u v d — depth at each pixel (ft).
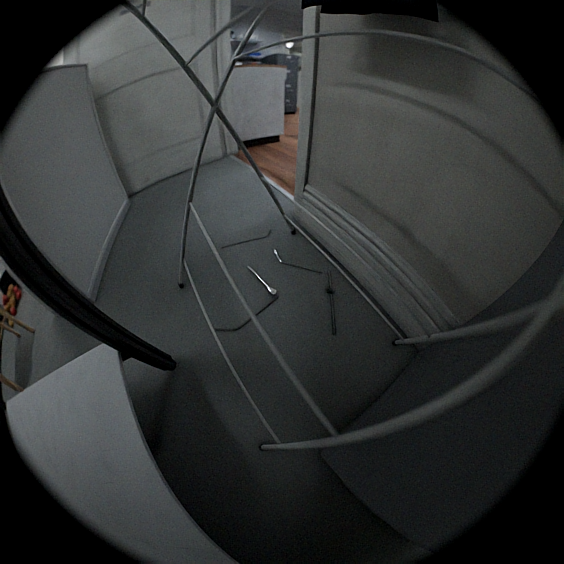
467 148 0.614
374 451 0.665
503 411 0.195
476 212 0.776
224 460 1.126
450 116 0.578
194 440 1.208
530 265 0.464
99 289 2.068
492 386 0.340
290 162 4.192
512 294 0.566
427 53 0.335
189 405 1.400
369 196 1.586
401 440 0.591
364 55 0.697
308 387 1.547
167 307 1.972
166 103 2.537
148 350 1.209
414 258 1.446
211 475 1.017
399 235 1.494
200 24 1.189
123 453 0.550
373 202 1.581
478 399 0.369
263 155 4.493
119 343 0.903
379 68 0.712
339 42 0.719
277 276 2.237
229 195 3.263
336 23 0.544
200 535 0.293
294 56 6.162
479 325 0.390
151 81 1.904
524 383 0.172
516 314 0.211
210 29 1.463
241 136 4.540
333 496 0.900
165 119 2.823
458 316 1.182
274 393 1.517
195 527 0.333
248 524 0.698
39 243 0.907
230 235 2.632
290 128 6.704
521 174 0.332
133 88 1.777
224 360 1.677
